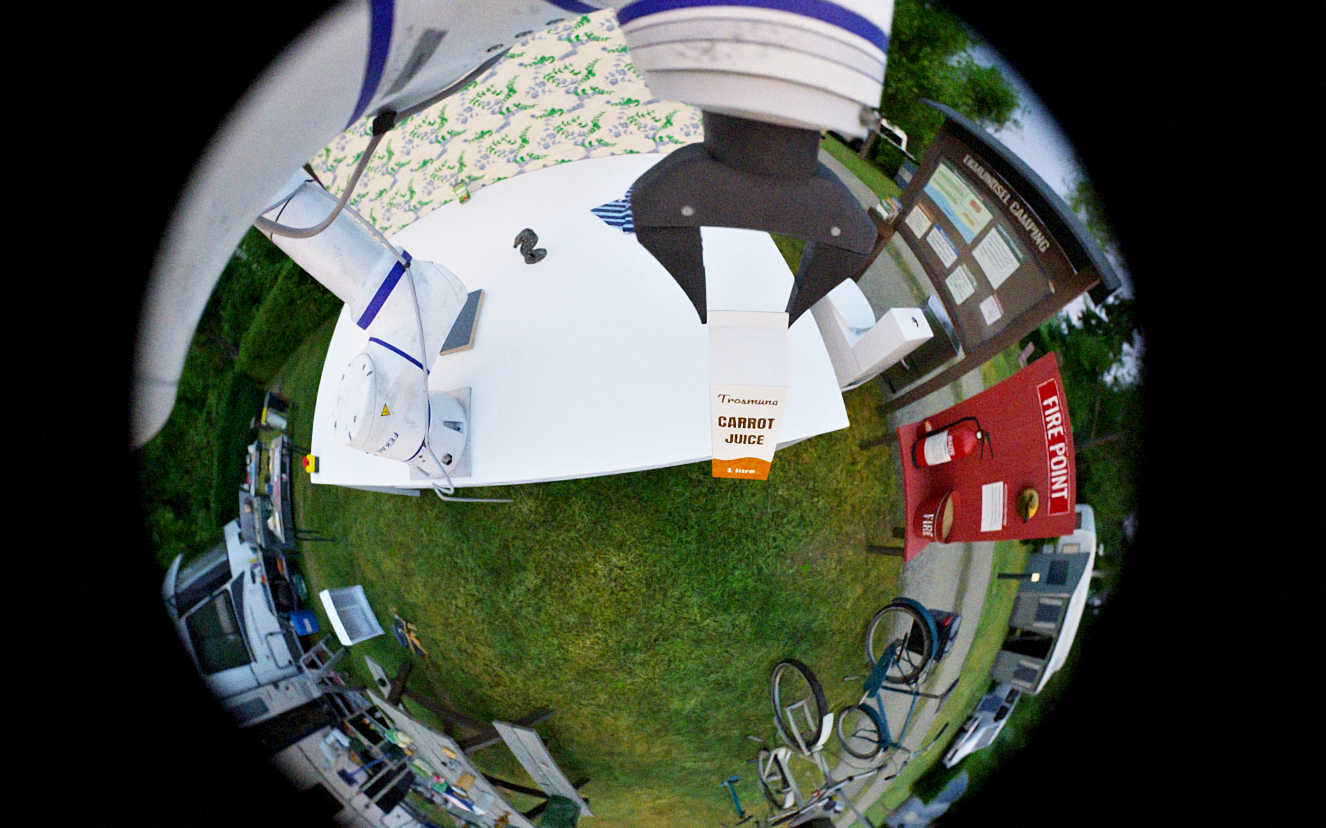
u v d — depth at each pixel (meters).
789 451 1.408
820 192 0.079
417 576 1.193
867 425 1.434
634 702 1.000
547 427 0.561
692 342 0.607
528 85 0.398
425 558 1.240
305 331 1.662
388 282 0.270
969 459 0.608
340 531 1.199
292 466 1.332
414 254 0.760
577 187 0.798
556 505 1.355
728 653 1.104
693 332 0.613
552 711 0.930
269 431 1.452
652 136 0.791
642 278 0.656
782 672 1.019
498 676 1.025
